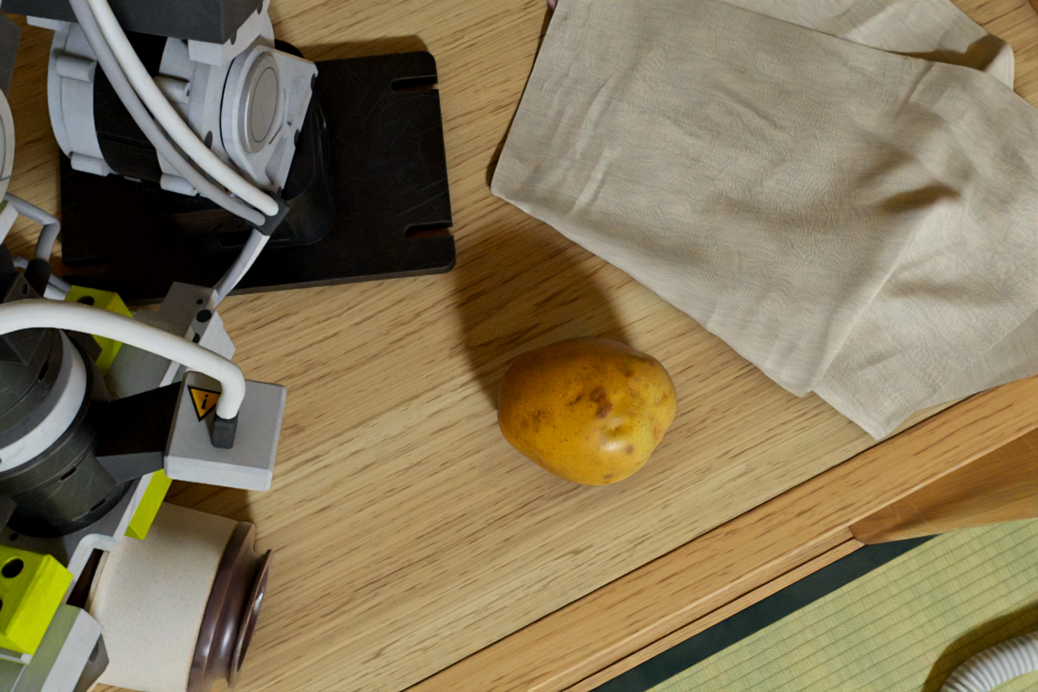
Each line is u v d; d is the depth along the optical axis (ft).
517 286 1.970
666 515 1.878
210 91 1.414
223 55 1.368
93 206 1.970
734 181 1.988
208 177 1.475
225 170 1.452
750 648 4.301
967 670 4.172
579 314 1.958
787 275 1.909
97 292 1.433
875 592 4.347
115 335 0.986
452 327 1.953
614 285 1.969
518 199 1.985
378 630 1.837
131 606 1.563
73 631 1.330
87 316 0.960
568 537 1.870
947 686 4.181
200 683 1.596
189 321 1.559
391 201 1.970
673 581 1.850
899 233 1.891
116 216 1.965
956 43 2.052
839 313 1.878
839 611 4.331
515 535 1.871
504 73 2.062
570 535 1.871
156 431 1.244
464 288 1.969
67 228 1.961
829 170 1.993
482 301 1.964
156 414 1.259
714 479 1.892
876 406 1.883
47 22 1.380
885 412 1.884
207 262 1.946
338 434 1.911
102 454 1.260
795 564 4.365
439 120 2.005
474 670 1.819
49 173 2.020
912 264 1.952
